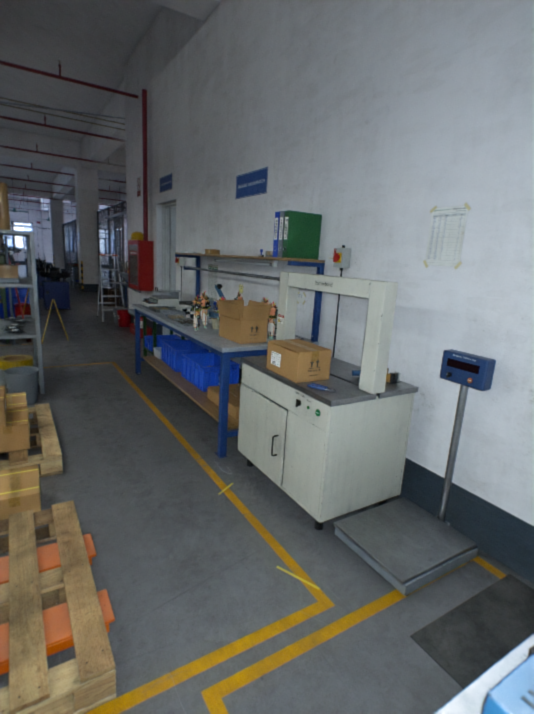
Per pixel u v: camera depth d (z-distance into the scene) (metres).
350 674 1.426
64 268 22.089
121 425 3.349
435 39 2.125
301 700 1.332
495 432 1.999
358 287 2.101
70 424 3.309
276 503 2.402
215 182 4.447
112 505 2.291
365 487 2.226
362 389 2.128
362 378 2.122
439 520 2.164
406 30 2.269
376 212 2.544
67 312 9.033
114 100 8.582
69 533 1.852
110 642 1.490
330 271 2.949
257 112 3.630
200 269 4.470
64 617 1.493
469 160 2.015
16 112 10.163
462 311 2.102
